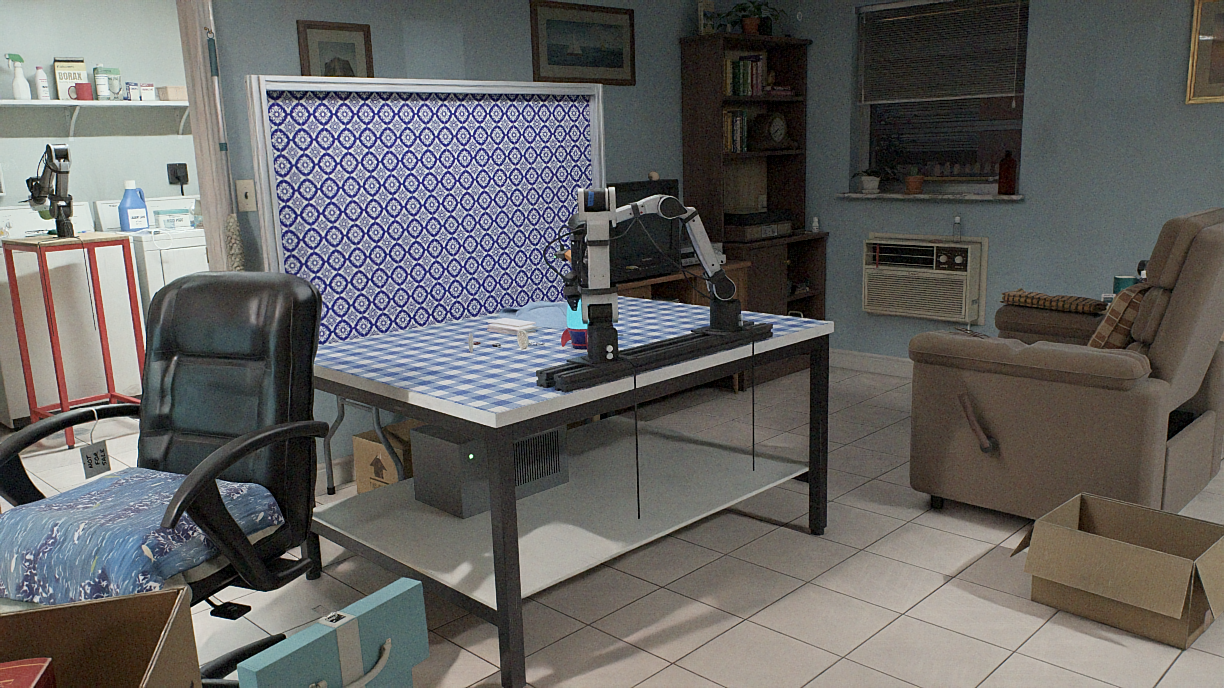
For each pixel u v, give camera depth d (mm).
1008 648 2533
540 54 4415
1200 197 4242
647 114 4984
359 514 2972
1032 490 3164
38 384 4891
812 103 5492
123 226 5398
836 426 4506
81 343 5009
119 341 5139
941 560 3064
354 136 3041
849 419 4610
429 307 3318
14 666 1252
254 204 3560
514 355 2809
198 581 1952
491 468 2267
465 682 2457
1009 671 2426
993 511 3443
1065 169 4608
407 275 3241
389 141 3130
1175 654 2480
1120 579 2544
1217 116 4147
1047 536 2696
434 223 3290
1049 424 3088
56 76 5382
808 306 5696
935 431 3368
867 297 5315
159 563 1880
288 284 2247
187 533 1959
